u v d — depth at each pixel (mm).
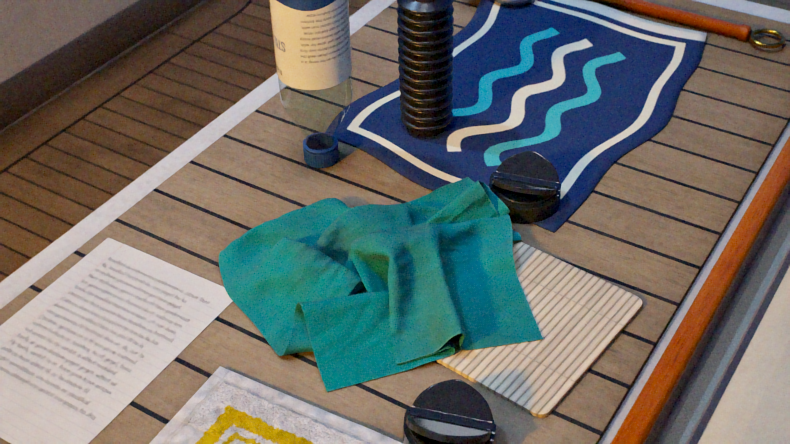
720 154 1021
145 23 2383
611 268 899
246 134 1066
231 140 1058
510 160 968
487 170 1008
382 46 1194
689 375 799
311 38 906
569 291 872
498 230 919
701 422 628
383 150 1036
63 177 2017
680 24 1216
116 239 944
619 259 907
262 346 838
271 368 819
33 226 1905
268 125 1077
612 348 827
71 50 2217
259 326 853
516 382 797
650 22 1212
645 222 945
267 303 871
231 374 810
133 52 2371
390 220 917
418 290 855
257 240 926
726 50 1170
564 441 758
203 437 764
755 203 907
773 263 899
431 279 854
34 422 783
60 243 949
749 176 993
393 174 1008
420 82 1006
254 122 1082
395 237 861
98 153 2075
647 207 961
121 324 860
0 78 2082
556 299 865
